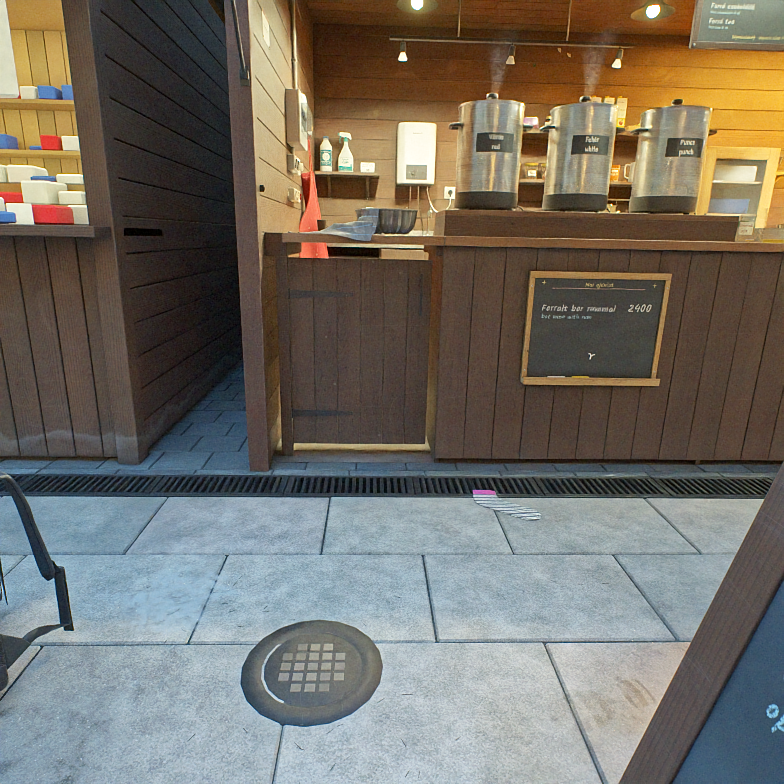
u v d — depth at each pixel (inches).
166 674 48.18
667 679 48.81
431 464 93.84
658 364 90.07
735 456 95.04
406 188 163.54
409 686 47.44
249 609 56.76
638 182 90.68
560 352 88.27
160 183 100.02
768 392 91.98
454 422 91.64
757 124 161.83
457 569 64.29
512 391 90.49
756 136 162.72
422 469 91.76
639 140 90.37
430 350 101.00
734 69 157.62
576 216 84.79
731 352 89.87
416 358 91.92
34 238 82.20
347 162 155.85
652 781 16.31
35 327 85.79
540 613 57.03
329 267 87.42
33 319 85.44
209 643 52.16
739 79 158.37
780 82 158.94
